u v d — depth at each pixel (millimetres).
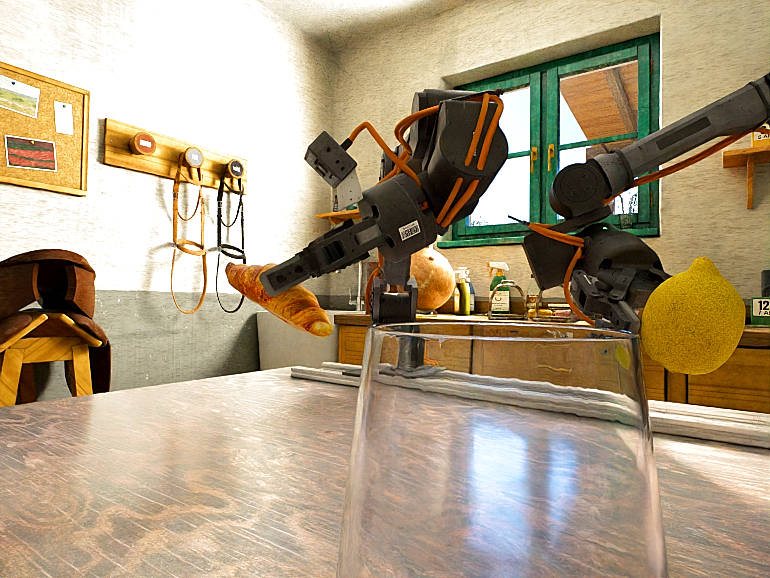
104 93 1893
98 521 356
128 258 1966
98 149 1875
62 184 1759
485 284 2366
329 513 375
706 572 300
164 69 2096
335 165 434
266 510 378
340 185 448
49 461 482
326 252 389
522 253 2264
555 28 2209
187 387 886
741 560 315
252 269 427
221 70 2331
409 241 444
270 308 409
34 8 1703
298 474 457
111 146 1894
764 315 1462
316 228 2860
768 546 334
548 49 2255
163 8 2093
